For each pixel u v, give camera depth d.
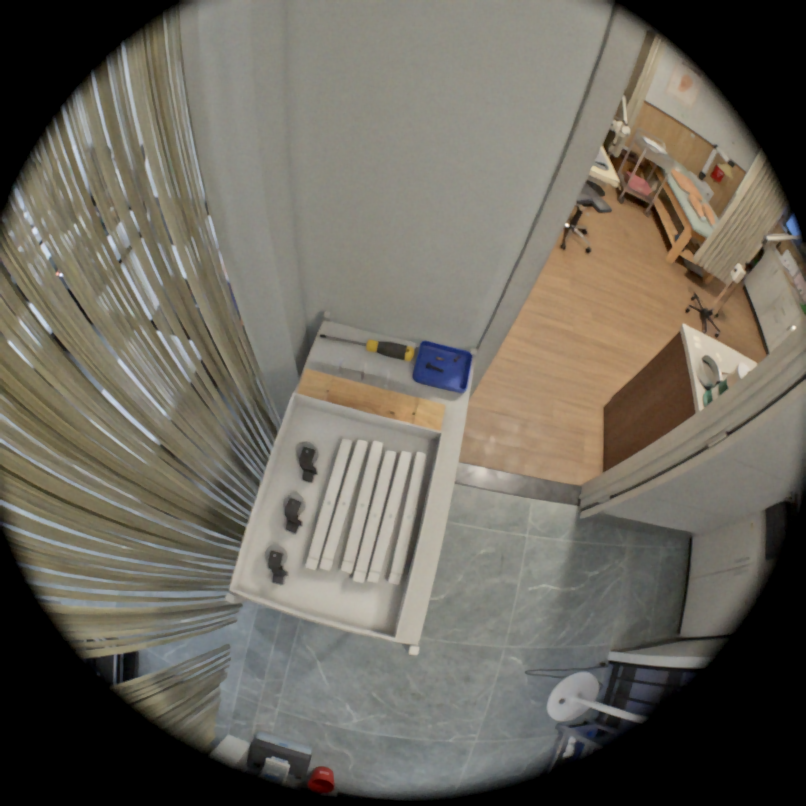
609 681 1.292
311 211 0.684
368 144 0.540
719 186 3.453
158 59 0.306
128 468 0.546
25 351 0.286
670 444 1.230
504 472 1.943
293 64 0.424
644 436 1.655
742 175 3.069
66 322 0.350
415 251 0.720
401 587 0.614
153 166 0.425
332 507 0.656
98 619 0.412
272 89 0.424
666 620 1.509
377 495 0.675
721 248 2.459
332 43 0.389
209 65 0.343
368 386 0.809
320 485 0.692
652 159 2.918
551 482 1.934
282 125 0.505
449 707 1.298
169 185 0.482
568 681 1.342
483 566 1.693
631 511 1.555
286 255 0.725
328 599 0.589
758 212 1.918
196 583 0.884
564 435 2.081
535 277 0.685
